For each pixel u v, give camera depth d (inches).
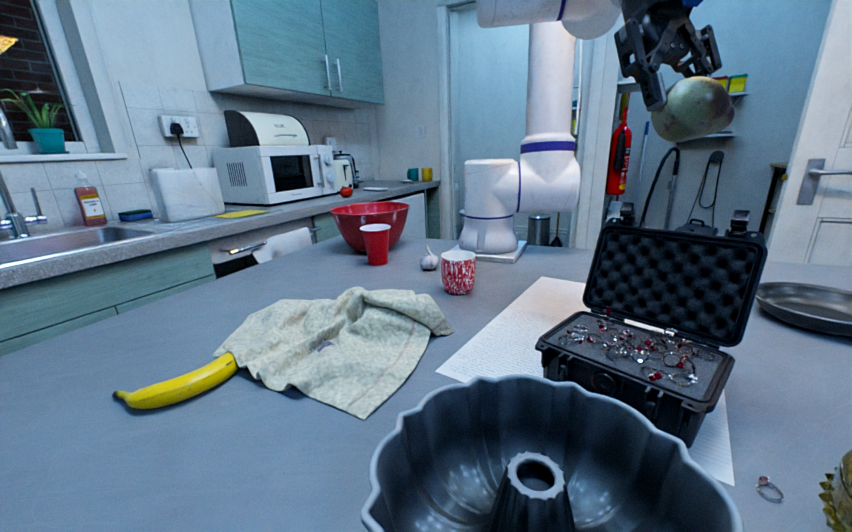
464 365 22.86
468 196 44.10
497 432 15.54
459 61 163.33
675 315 19.82
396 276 39.78
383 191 82.68
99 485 15.46
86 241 50.09
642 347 17.21
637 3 16.90
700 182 134.86
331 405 19.76
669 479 11.63
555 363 19.63
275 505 14.23
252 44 63.04
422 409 13.83
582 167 90.94
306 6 72.21
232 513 13.98
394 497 12.41
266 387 21.56
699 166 133.60
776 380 20.20
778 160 123.00
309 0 72.69
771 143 122.57
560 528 10.12
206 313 32.34
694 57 17.21
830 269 36.27
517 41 149.87
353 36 85.01
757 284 17.60
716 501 9.94
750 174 127.49
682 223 141.34
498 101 160.45
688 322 19.50
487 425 15.69
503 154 166.28
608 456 13.89
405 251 49.57
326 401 19.86
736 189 130.52
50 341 28.41
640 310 21.15
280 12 67.19
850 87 45.77
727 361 17.22
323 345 24.66
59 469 16.36
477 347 24.86
